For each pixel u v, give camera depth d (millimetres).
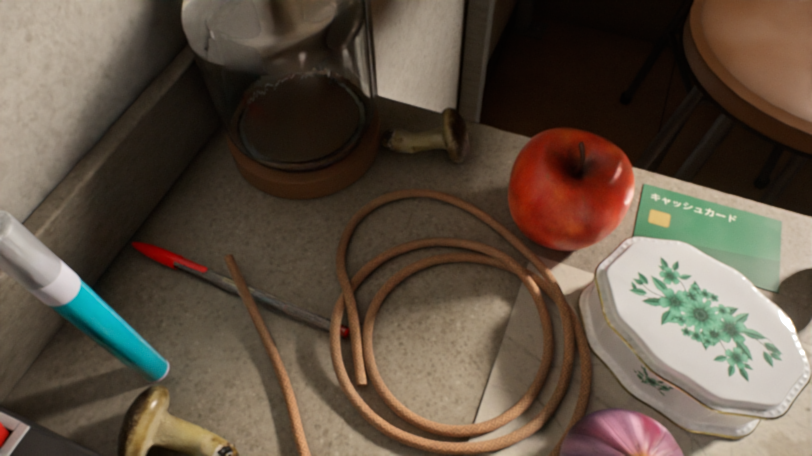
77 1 286
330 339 309
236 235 359
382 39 697
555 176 306
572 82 1493
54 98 291
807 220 359
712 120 1413
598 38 1586
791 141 561
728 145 1369
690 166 713
